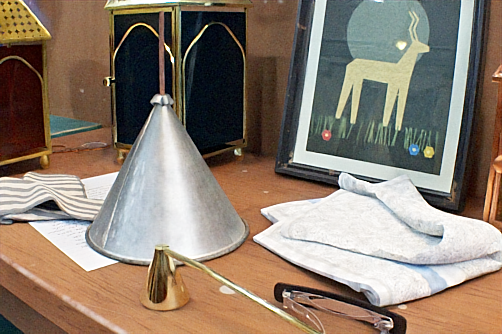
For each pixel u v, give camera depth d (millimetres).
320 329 322
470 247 373
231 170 693
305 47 652
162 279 351
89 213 506
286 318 298
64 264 414
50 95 1112
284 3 706
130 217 431
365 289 370
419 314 344
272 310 304
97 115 1015
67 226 492
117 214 438
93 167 701
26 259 419
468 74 530
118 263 421
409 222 429
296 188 621
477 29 517
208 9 789
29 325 503
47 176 607
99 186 617
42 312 392
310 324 337
